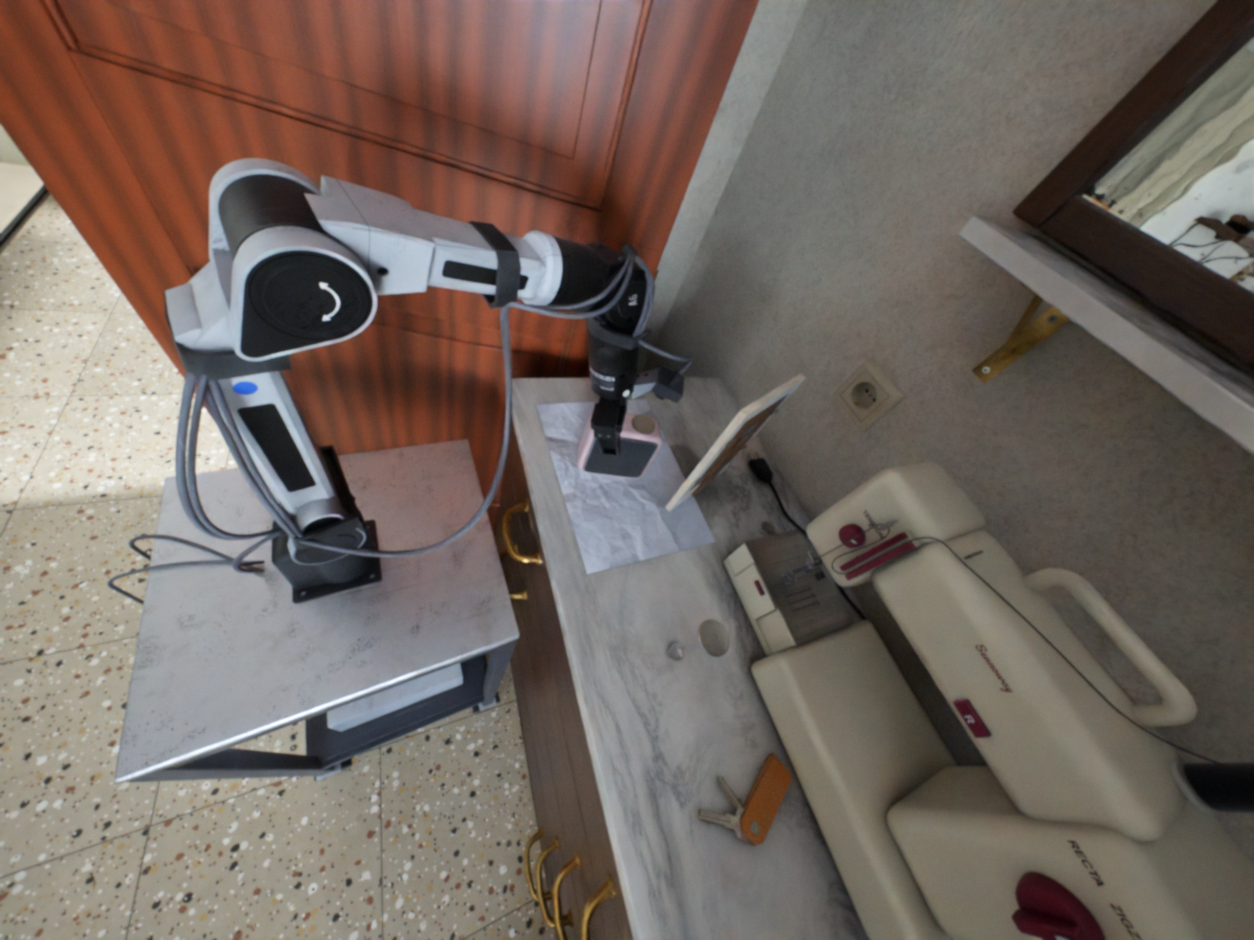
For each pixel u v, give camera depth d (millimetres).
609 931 471
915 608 357
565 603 499
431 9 423
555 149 528
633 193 572
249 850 841
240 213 216
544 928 902
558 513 568
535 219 590
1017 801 305
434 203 563
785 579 533
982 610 317
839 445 666
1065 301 327
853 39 587
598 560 544
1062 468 432
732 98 723
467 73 464
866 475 629
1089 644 425
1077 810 274
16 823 775
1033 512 456
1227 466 342
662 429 733
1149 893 242
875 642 517
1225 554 346
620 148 529
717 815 413
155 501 1149
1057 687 289
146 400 1303
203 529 281
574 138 521
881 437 602
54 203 1643
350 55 446
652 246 634
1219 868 260
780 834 427
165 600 440
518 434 638
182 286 241
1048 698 286
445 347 761
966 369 500
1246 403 260
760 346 802
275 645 446
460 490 620
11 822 774
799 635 490
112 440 1206
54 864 761
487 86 474
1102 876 257
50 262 1484
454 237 276
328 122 489
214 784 878
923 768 441
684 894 376
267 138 493
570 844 617
